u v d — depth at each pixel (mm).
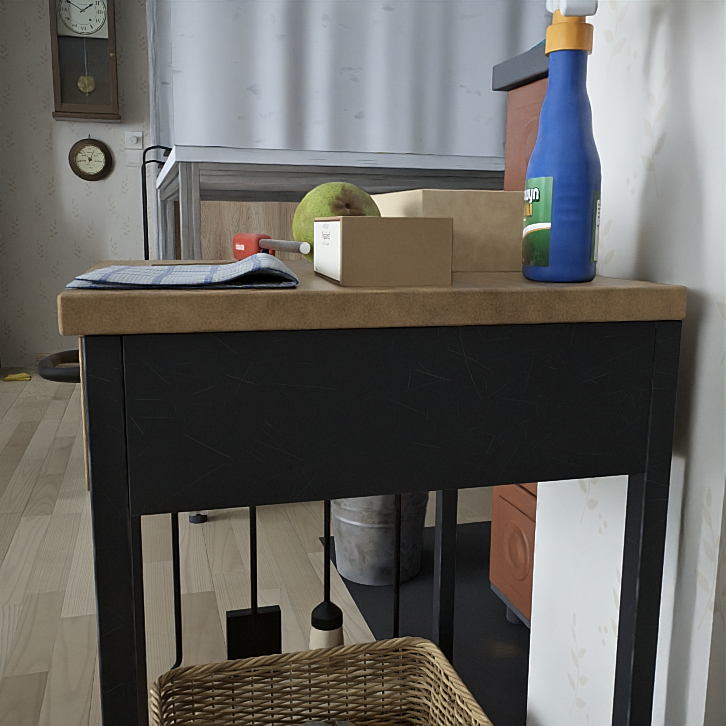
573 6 532
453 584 999
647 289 542
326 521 995
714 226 560
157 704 837
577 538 757
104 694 491
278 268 489
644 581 586
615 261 679
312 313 482
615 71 669
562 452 549
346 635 1372
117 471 470
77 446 2517
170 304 459
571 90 564
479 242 689
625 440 561
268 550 1727
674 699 623
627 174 658
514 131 1261
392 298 494
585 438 552
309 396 494
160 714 822
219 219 4144
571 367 540
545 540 819
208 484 486
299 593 1527
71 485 2142
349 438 506
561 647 794
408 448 518
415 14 1802
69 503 2005
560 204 553
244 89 1728
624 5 654
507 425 534
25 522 1875
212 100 1708
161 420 472
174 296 459
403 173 1876
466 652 1317
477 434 529
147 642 1343
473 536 1810
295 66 1749
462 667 1272
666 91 606
